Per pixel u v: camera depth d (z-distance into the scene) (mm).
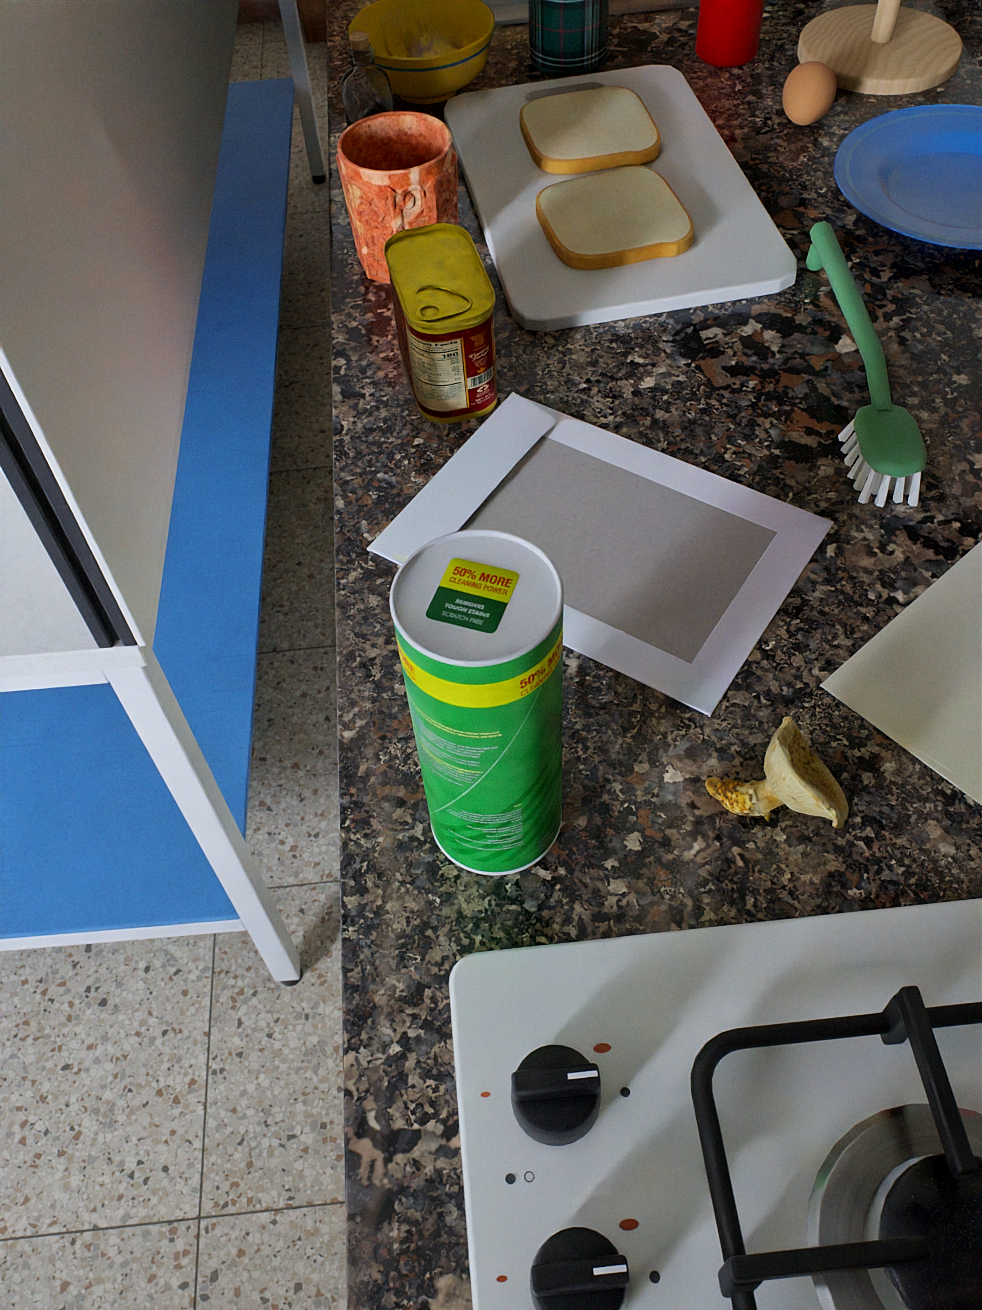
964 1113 471
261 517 1634
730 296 805
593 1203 459
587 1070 459
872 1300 431
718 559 665
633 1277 443
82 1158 1340
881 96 963
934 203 860
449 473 717
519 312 796
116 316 844
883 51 981
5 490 958
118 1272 1267
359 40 857
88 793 1374
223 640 1503
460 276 711
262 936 1320
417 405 752
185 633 1513
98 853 1325
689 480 704
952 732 588
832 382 753
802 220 863
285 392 2138
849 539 671
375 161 828
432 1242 460
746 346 779
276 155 2211
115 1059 1408
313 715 1699
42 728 1434
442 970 527
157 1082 1389
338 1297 1241
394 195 773
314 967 1466
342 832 573
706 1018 501
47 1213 1307
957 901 528
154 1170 1329
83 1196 1316
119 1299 1251
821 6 1063
